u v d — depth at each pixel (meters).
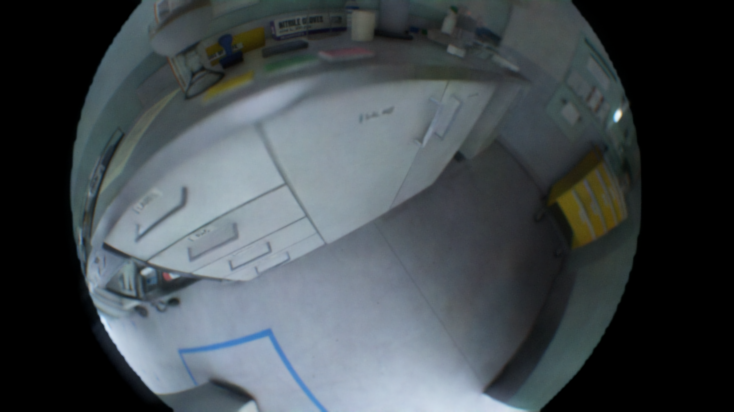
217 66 0.257
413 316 0.724
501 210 1.078
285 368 0.527
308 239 0.631
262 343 0.591
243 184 0.247
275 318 0.684
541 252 0.859
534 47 0.593
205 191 0.204
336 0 0.396
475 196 1.140
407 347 0.628
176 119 0.130
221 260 0.388
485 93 0.426
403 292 0.797
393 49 0.256
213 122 0.130
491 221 1.027
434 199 1.112
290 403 0.385
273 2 0.305
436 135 0.459
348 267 0.866
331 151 0.302
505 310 0.672
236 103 0.133
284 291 0.771
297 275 0.825
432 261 0.888
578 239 0.561
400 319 0.717
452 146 0.667
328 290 0.794
